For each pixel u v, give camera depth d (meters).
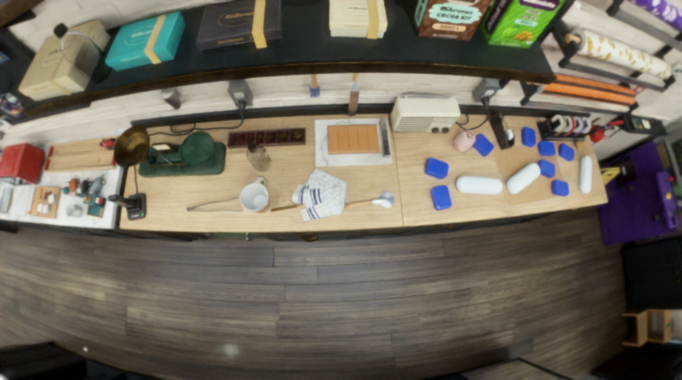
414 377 1.541
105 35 0.547
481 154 1.069
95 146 1.089
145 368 1.513
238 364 1.572
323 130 1.090
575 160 1.072
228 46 0.514
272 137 1.070
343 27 0.510
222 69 0.507
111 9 0.528
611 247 1.775
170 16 0.518
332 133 1.059
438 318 1.677
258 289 1.751
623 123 1.077
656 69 0.532
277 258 1.822
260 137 1.074
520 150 1.086
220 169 1.026
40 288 1.642
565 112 1.093
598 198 1.006
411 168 1.058
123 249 1.812
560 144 1.083
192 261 1.803
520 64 0.526
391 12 0.566
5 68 0.549
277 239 1.617
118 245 1.820
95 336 1.559
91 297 1.665
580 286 1.685
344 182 1.015
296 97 1.033
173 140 1.101
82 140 1.082
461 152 1.073
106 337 1.566
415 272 1.786
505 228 1.874
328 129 1.064
